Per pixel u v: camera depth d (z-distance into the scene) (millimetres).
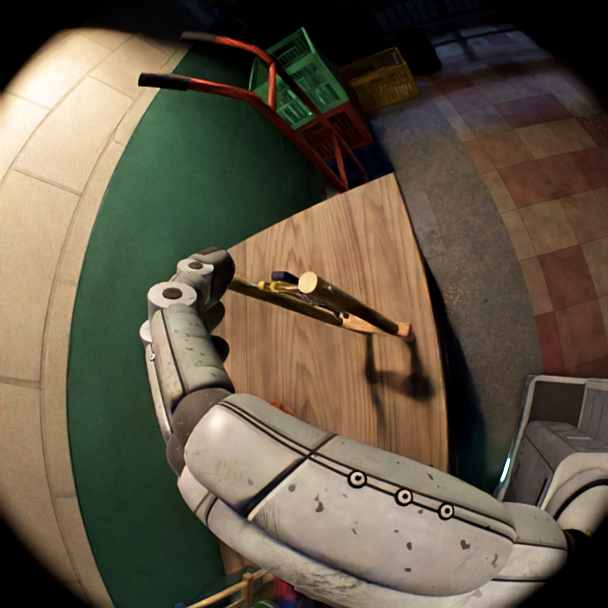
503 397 838
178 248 624
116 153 486
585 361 637
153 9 547
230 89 391
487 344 928
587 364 628
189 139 710
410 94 1330
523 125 893
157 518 384
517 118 914
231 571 423
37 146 299
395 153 1358
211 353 64
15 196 272
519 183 915
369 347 383
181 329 66
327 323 327
